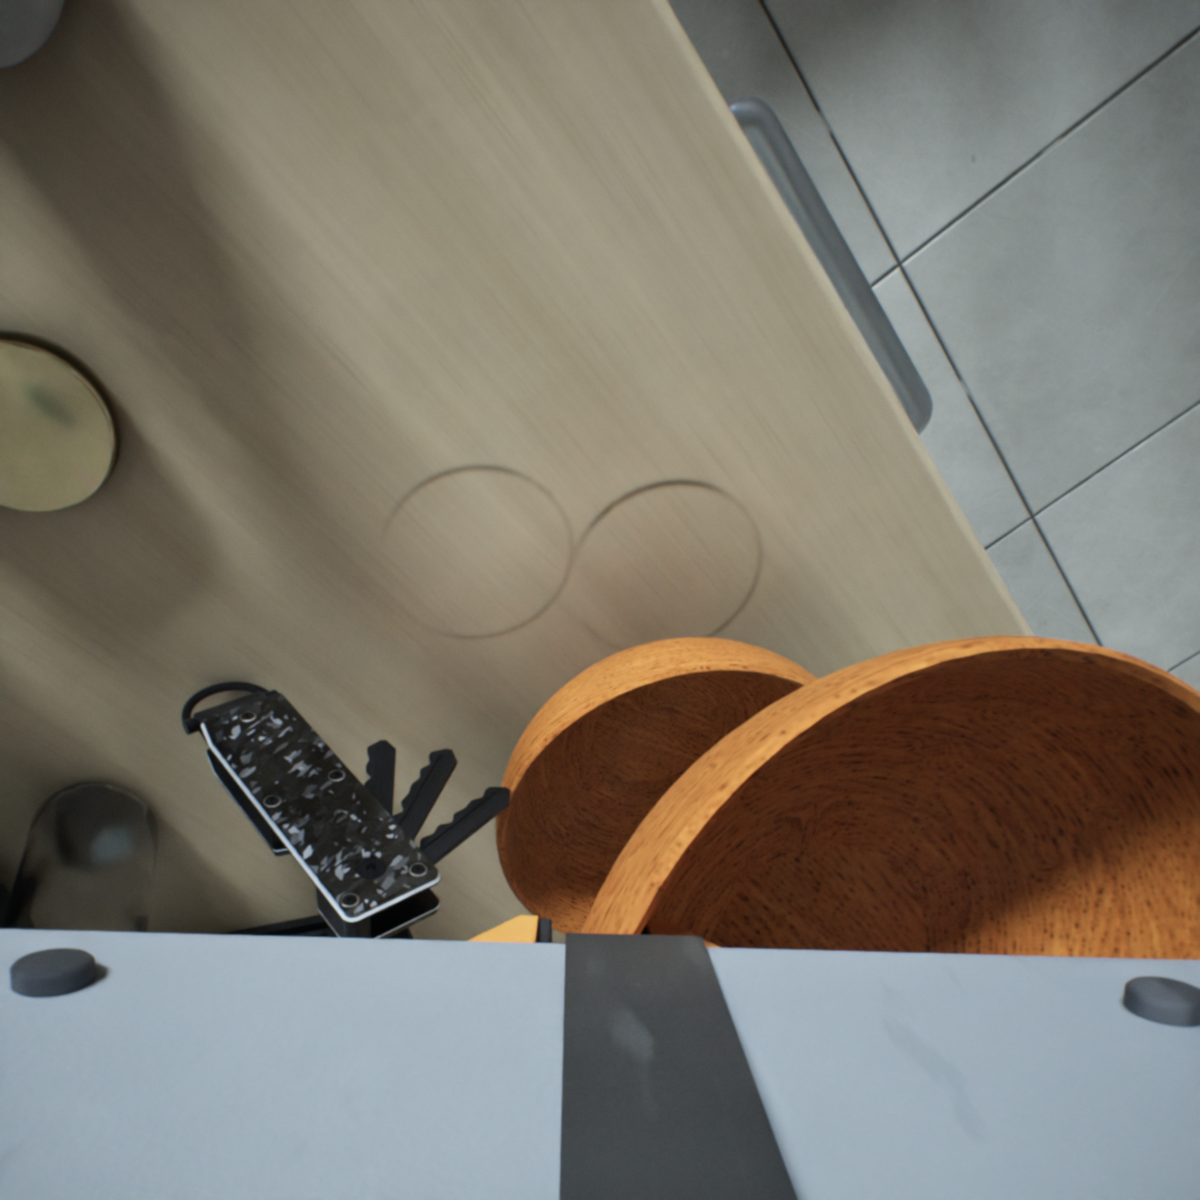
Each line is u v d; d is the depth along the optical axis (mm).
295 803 303
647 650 326
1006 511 1414
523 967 93
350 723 369
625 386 313
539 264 288
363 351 294
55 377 273
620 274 294
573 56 260
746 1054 78
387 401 304
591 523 339
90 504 306
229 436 302
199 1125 67
